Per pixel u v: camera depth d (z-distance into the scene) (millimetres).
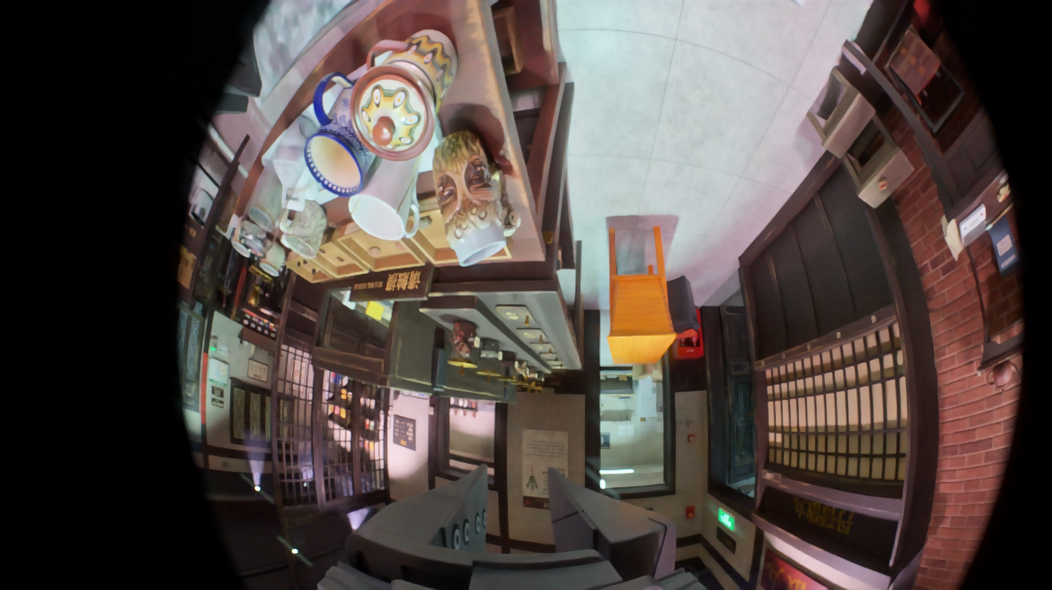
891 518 336
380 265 439
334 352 460
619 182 1343
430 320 667
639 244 1921
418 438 2687
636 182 1338
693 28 548
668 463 2862
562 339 910
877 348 659
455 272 560
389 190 187
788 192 1207
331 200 241
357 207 188
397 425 2682
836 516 710
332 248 354
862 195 581
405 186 211
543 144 557
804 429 1186
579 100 880
